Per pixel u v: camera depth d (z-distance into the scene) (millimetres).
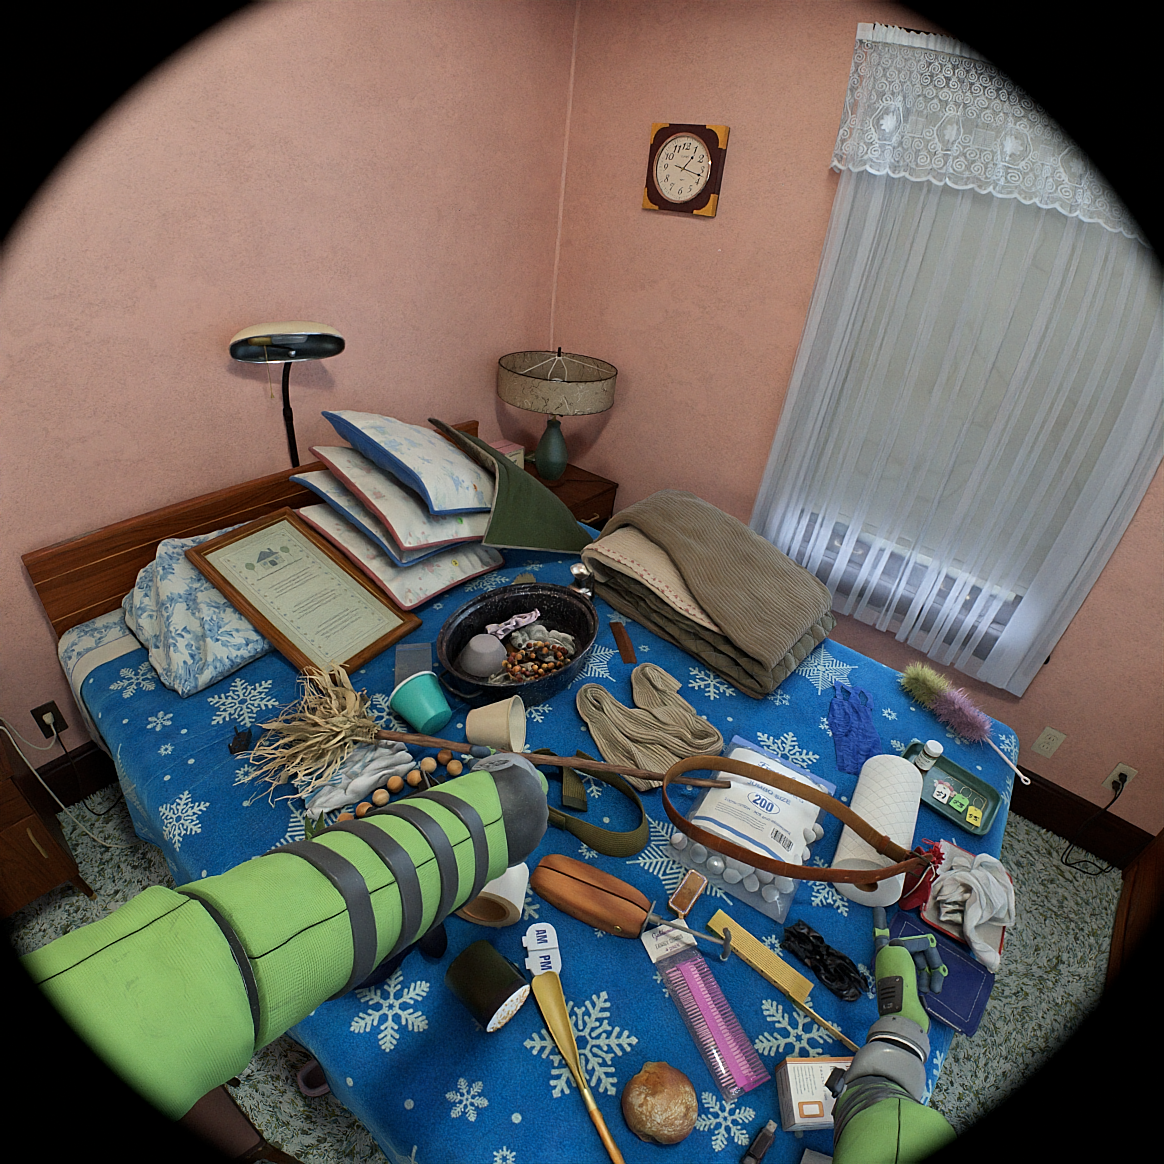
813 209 1640
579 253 2205
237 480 1663
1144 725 1558
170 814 993
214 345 1448
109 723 1146
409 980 817
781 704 1391
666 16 1628
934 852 939
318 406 1769
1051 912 1605
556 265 2283
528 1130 670
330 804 1032
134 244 1192
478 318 2110
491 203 1923
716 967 874
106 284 1184
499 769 439
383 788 1094
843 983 846
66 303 1133
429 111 1596
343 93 1387
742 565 1576
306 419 1756
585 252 2187
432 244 1824
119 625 1380
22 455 1189
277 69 1230
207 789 1041
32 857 1154
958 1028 776
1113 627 1540
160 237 1230
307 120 1355
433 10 1434
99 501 1378
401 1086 698
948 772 1244
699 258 1924
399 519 1419
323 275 1596
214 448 1568
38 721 1438
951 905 914
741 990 846
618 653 1492
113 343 1254
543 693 1294
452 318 2020
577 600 1509
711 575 1536
